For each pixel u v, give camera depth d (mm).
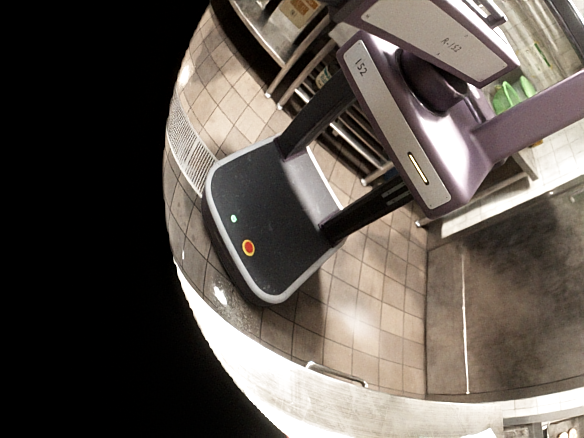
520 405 1006
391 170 1789
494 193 1854
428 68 479
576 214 1458
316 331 953
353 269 1311
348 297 1203
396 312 1415
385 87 470
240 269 595
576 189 1543
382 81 468
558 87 576
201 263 557
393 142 498
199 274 519
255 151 804
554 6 623
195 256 533
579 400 903
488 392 1143
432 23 342
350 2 243
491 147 638
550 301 1263
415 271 1699
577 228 1410
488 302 1428
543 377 1050
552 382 1035
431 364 1352
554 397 964
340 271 1235
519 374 1111
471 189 536
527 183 1756
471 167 575
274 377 194
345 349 1029
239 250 617
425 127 489
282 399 178
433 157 494
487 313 1392
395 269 1566
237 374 129
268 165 846
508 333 1269
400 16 304
